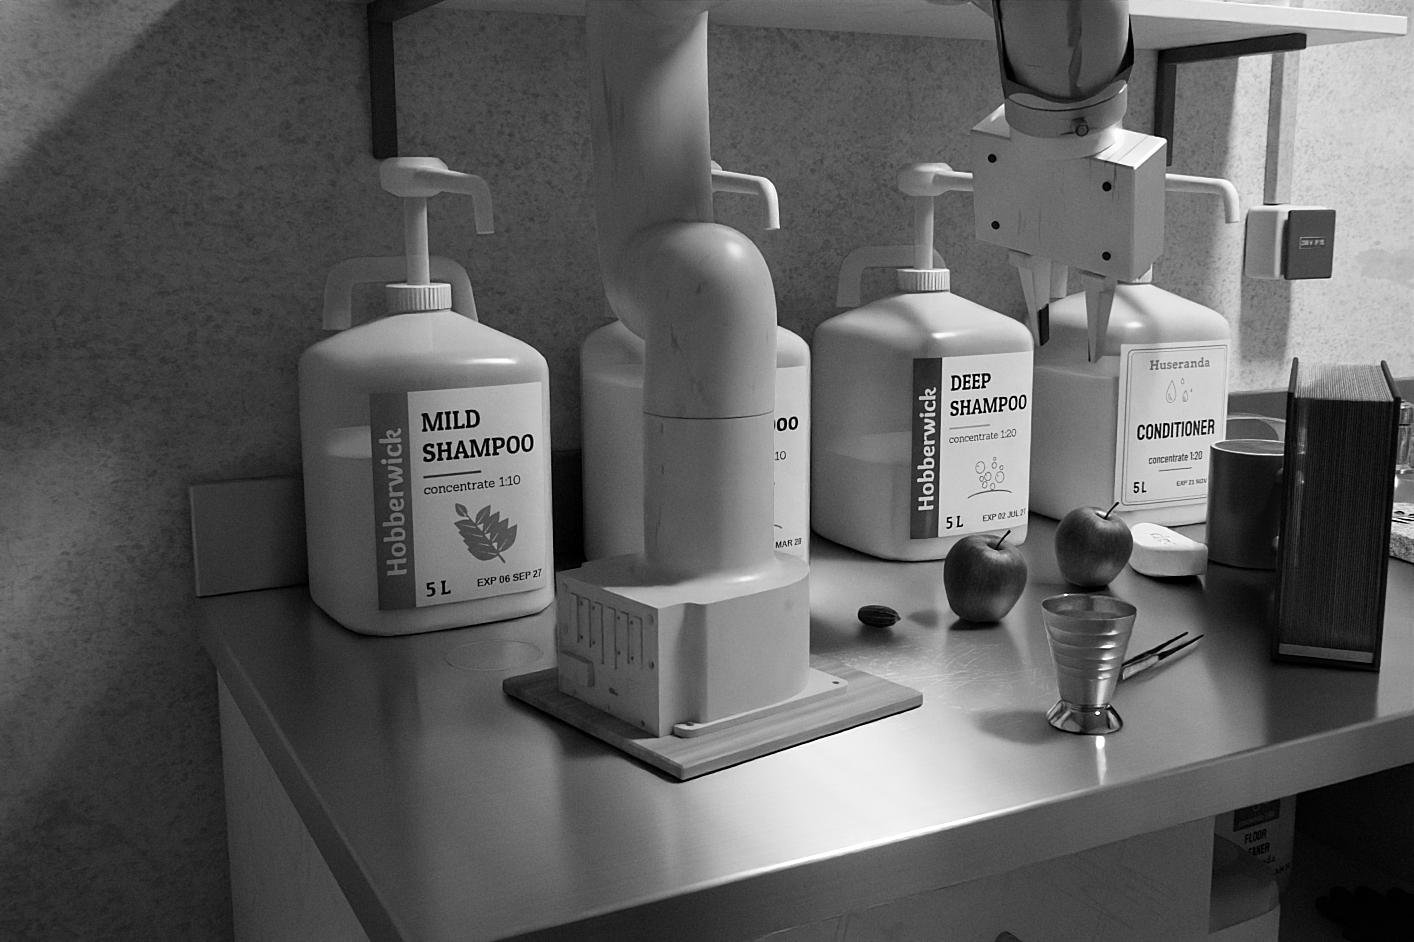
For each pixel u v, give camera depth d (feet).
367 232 3.876
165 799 3.856
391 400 3.302
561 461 4.165
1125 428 4.387
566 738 2.767
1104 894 2.693
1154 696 2.989
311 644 3.360
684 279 2.705
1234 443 4.165
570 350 4.196
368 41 3.795
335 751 2.705
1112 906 2.708
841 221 4.553
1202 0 4.205
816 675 2.981
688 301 2.703
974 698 2.980
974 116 4.726
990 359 4.079
